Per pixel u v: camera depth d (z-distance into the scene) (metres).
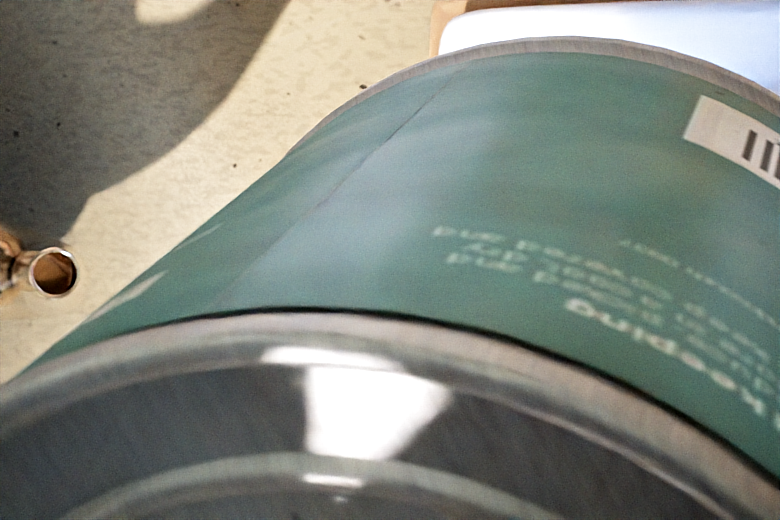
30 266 0.393
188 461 0.104
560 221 0.120
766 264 0.128
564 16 0.437
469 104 0.150
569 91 0.153
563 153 0.135
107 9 0.524
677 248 0.122
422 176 0.128
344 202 0.124
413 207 0.120
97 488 0.106
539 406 0.094
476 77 0.161
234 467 0.103
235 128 0.510
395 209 0.120
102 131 0.520
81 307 0.516
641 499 0.098
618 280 0.112
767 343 0.114
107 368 0.099
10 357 0.520
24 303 0.435
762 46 0.434
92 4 0.525
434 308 0.102
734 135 0.153
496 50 0.173
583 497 0.099
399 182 0.127
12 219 0.524
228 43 0.513
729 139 0.151
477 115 0.145
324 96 0.504
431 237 0.114
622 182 0.131
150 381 0.103
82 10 0.526
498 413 0.099
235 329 0.097
